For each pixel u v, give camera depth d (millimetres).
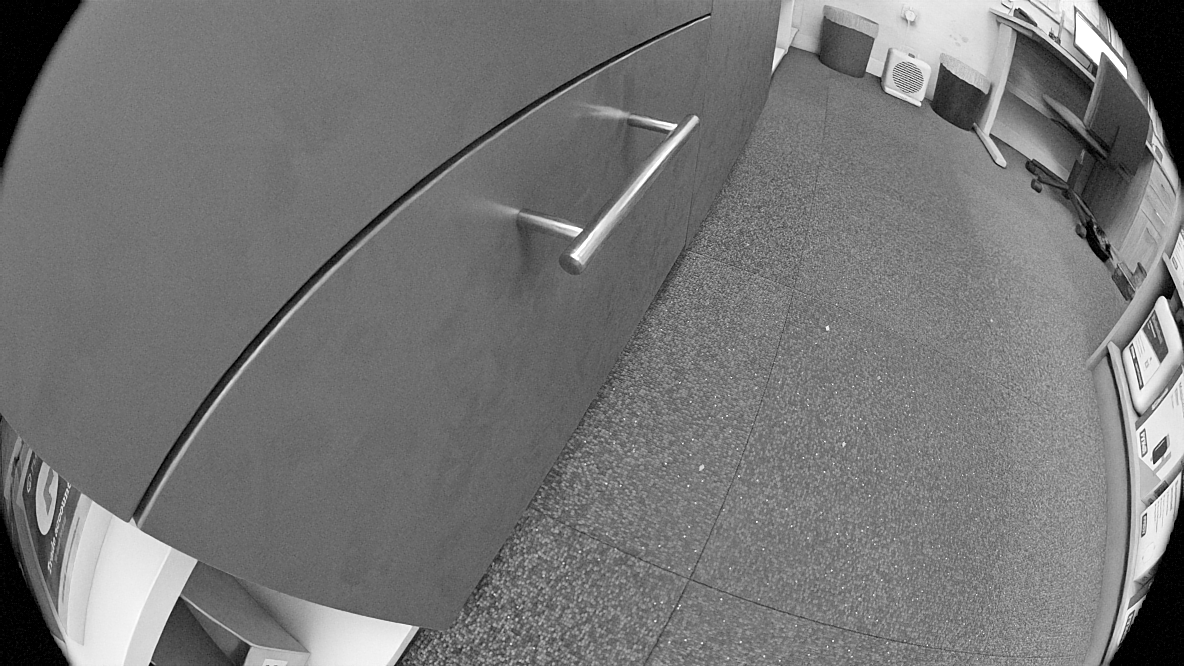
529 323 268
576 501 517
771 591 434
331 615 318
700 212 628
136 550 95
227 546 104
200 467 91
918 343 643
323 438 142
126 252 57
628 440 565
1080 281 772
